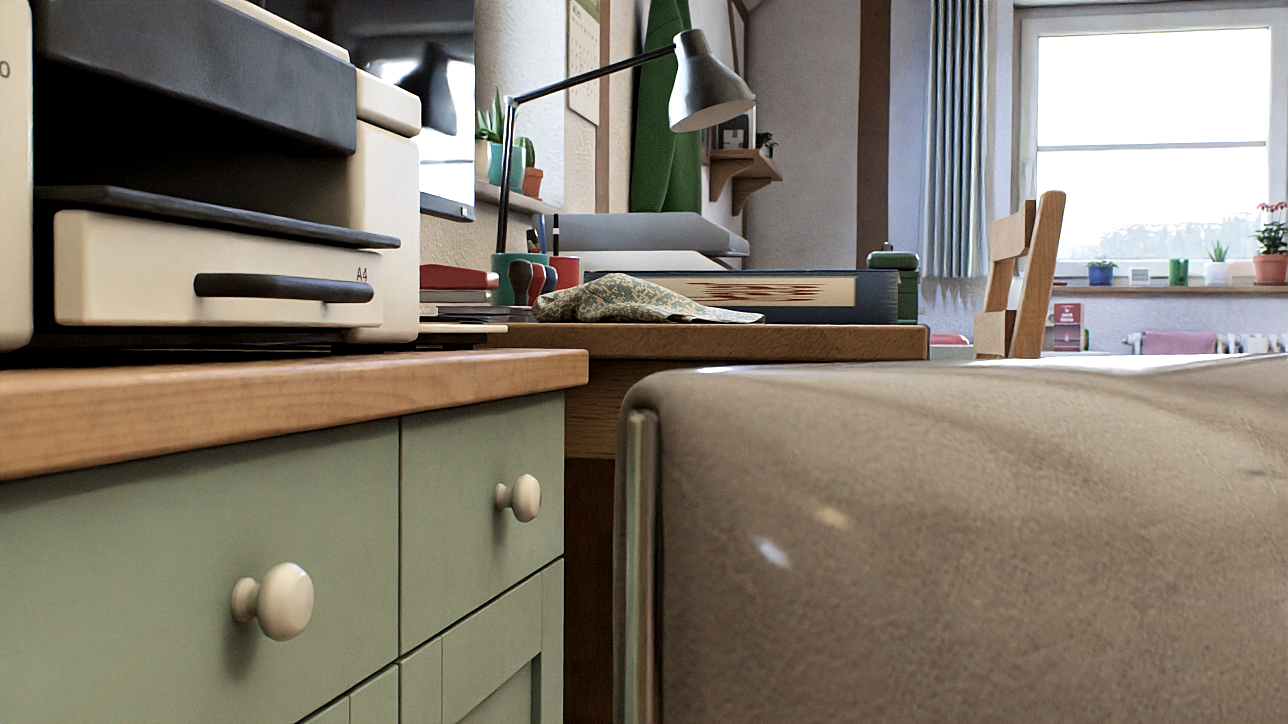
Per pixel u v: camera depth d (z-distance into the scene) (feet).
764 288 4.126
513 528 2.752
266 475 1.698
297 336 2.093
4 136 1.369
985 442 1.442
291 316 1.896
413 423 2.194
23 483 1.234
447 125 4.946
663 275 4.197
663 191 10.517
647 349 3.221
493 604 2.629
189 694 1.523
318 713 1.868
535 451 2.905
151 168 2.329
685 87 6.195
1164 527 1.534
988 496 1.387
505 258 5.507
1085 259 17.587
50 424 1.198
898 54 17.388
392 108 2.379
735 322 3.494
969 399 1.502
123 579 1.393
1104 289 16.781
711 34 14.685
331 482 1.888
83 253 1.431
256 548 1.674
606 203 9.798
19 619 1.231
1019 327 4.423
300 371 1.688
